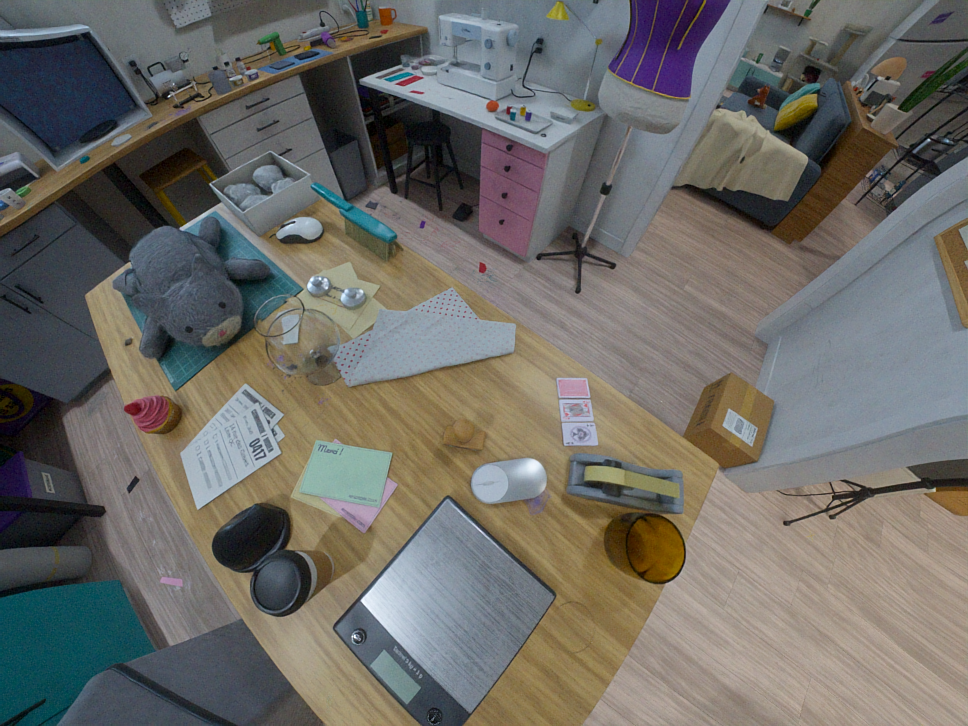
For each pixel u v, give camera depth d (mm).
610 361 1540
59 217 926
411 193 2190
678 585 1067
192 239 561
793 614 979
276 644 330
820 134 1540
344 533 397
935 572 994
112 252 1170
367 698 308
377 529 401
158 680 488
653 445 459
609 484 382
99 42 811
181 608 987
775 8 2865
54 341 1119
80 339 1217
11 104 846
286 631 338
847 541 1094
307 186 695
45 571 844
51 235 932
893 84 1416
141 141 1007
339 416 476
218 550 337
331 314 567
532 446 458
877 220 2391
